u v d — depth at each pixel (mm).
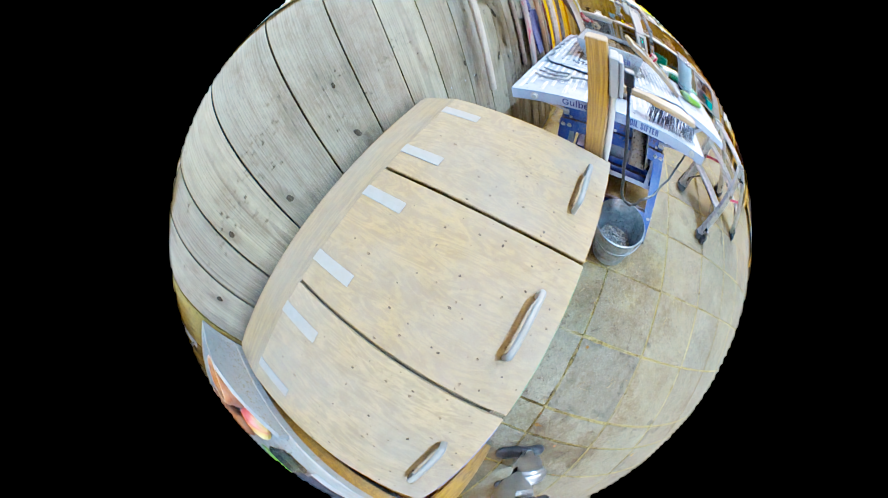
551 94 507
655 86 496
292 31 224
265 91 272
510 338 332
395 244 398
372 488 187
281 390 273
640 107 432
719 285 728
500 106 1057
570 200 428
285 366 299
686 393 485
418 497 187
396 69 530
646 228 1015
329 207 463
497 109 1044
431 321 346
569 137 1011
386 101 558
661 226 1101
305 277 374
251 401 187
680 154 1321
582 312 1014
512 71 1033
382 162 495
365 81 475
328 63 366
